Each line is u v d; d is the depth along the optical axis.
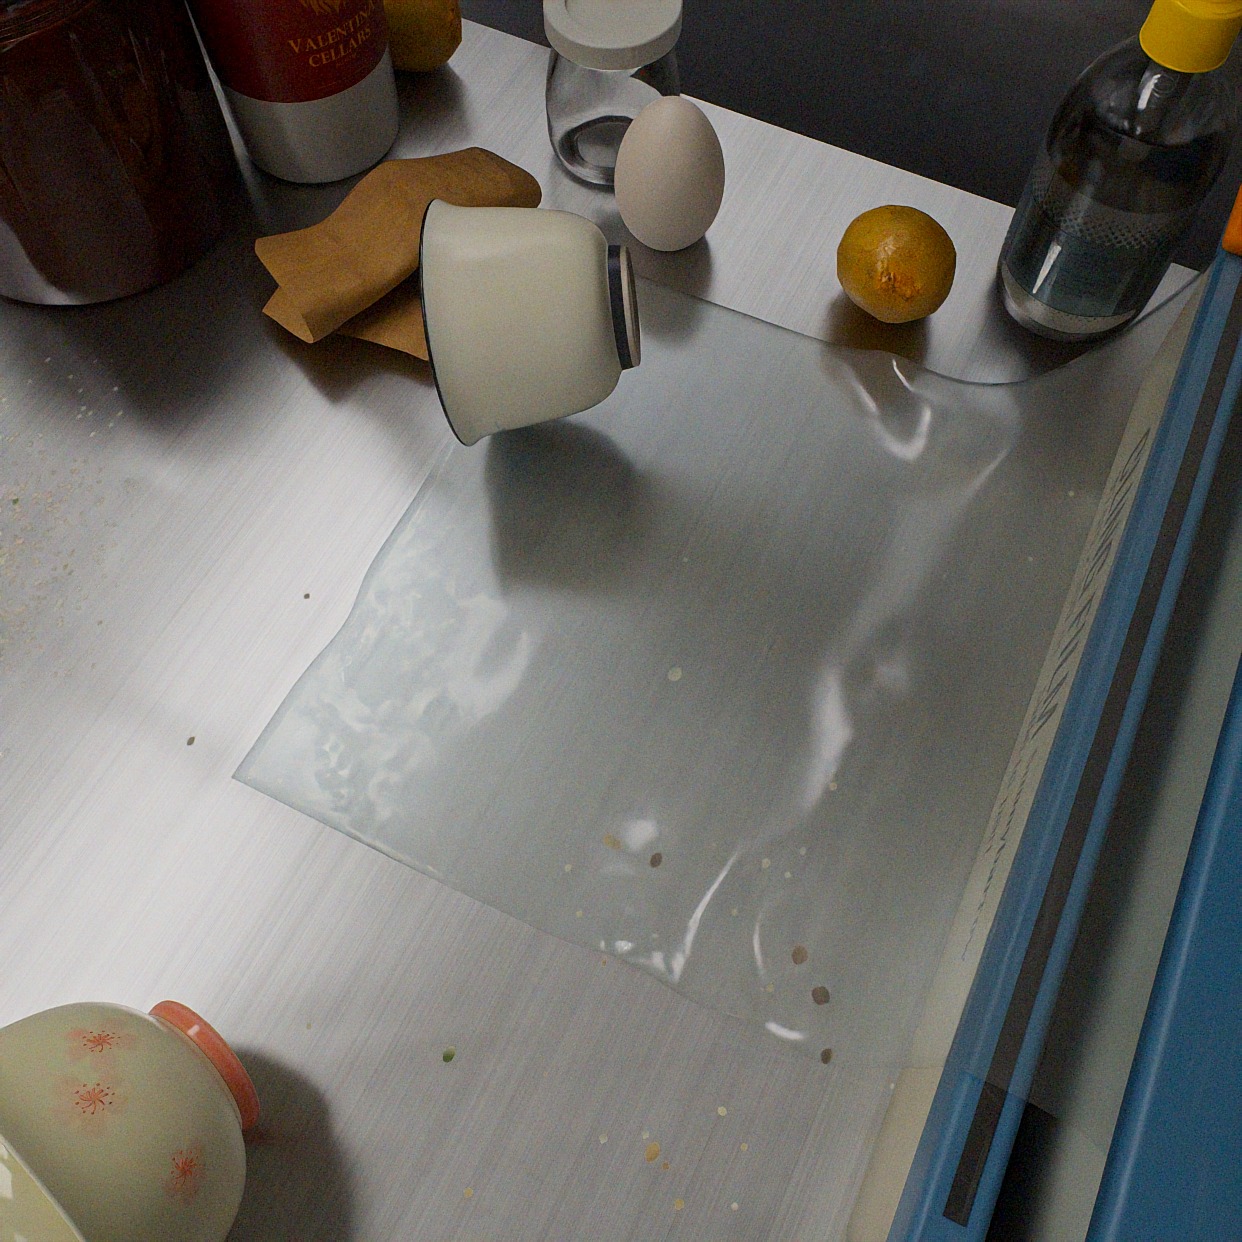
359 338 0.500
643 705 0.424
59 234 0.469
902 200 0.538
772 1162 0.357
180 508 0.461
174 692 0.426
